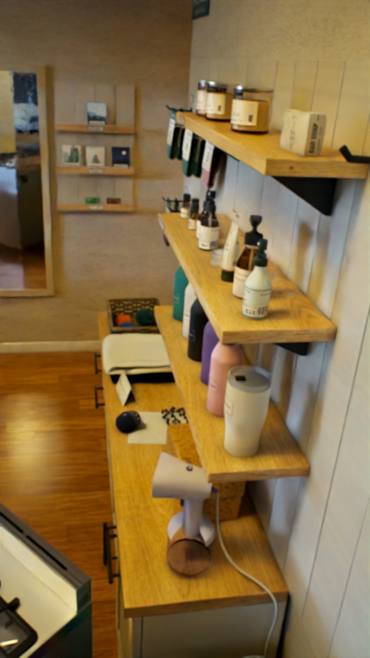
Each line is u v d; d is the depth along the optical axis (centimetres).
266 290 95.2
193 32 217.6
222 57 175.6
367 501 87.7
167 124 333.6
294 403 116.9
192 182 216.1
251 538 135.8
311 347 107.7
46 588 108.1
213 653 128.0
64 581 102.8
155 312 174.7
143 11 306.2
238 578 124.9
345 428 94.5
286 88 117.7
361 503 89.6
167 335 158.0
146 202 351.5
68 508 250.8
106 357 198.3
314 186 95.2
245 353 151.0
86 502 254.8
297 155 85.9
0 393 332.8
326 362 101.1
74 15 301.4
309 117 82.5
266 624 126.7
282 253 121.9
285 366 121.5
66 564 106.1
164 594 120.0
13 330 373.2
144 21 308.3
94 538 235.9
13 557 114.3
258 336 94.2
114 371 193.3
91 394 337.6
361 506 89.6
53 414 316.3
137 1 303.6
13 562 113.2
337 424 97.2
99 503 254.7
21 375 353.0
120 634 179.5
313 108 104.5
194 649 126.2
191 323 141.5
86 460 281.6
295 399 116.3
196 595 120.3
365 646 89.1
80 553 228.3
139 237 360.5
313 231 105.6
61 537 235.3
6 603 104.0
